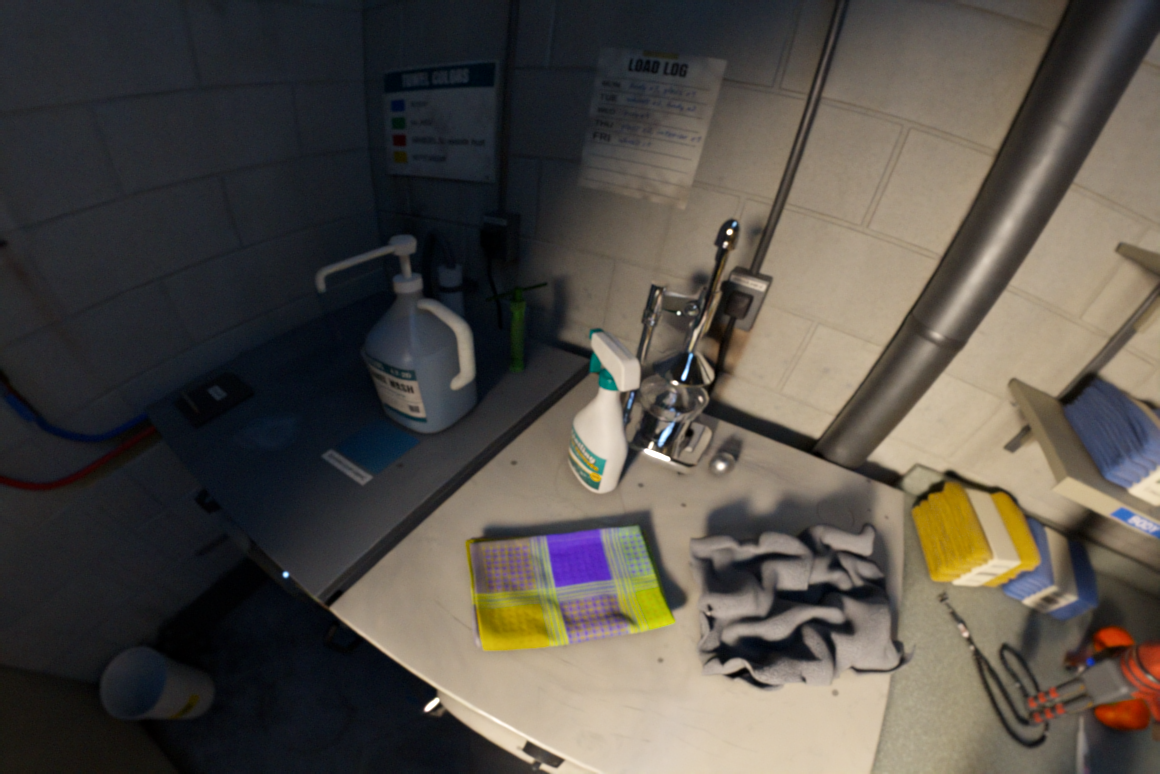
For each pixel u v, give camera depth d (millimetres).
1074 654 456
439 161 816
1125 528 543
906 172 464
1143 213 301
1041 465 602
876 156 471
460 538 535
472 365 594
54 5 215
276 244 817
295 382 745
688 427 713
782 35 408
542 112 654
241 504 512
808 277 652
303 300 968
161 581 824
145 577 774
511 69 589
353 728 902
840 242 586
